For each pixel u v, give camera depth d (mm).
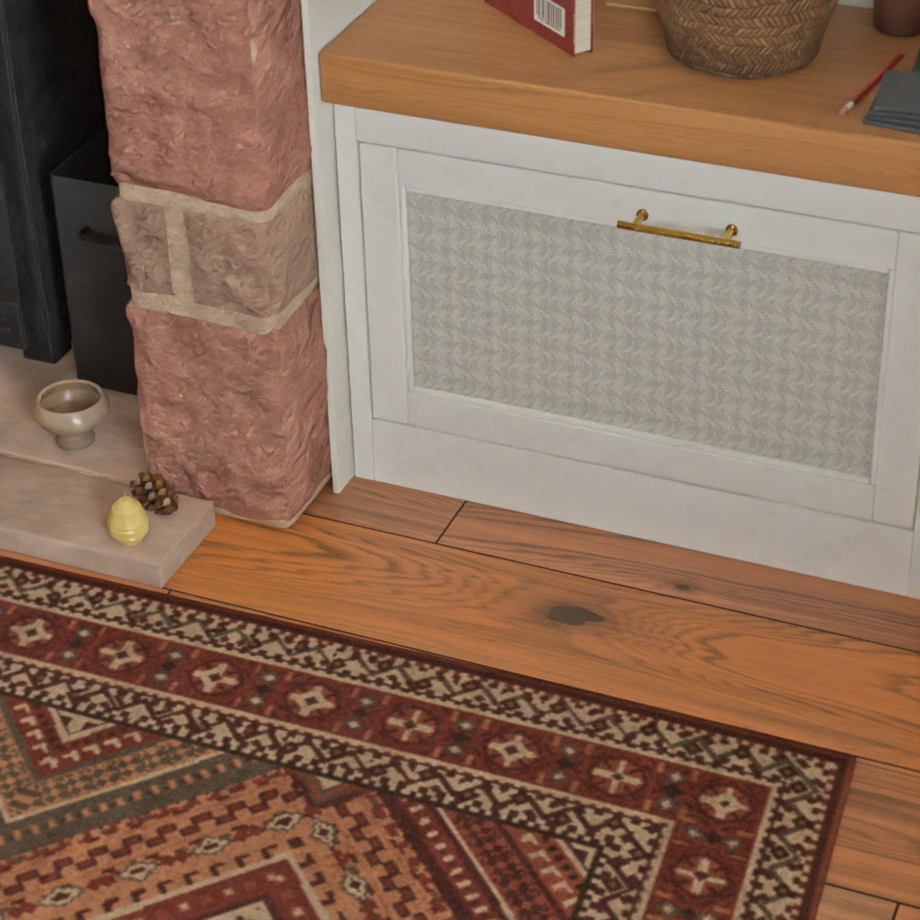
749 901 2219
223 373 2645
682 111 2373
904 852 2279
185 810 2344
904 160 2305
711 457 2627
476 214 2588
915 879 2247
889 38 2504
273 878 2260
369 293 2693
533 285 2608
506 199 2551
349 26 2567
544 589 2650
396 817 2328
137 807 2350
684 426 2630
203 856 2288
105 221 2817
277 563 2704
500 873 2258
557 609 2618
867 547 2608
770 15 2359
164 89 2462
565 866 2264
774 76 2430
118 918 2220
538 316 2628
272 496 2722
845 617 2593
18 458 2844
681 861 2266
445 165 2559
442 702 2476
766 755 2393
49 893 2250
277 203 2535
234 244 2537
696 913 2207
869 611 2601
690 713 2462
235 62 2413
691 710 2466
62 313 3008
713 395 2592
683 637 2570
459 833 2307
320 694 2492
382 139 2572
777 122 2339
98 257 2851
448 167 2558
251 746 2424
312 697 2488
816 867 2255
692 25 2395
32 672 2536
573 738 2423
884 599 2619
